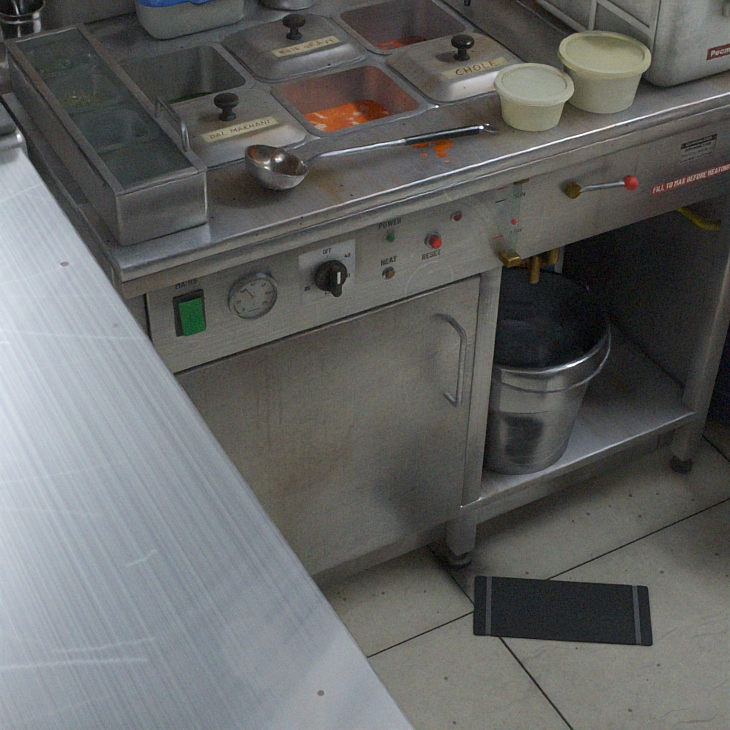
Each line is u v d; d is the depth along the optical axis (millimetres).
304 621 312
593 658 2178
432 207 1774
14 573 322
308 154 1732
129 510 338
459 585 2295
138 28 1996
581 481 2482
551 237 1921
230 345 1746
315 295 1765
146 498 341
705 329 2285
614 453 2409
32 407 366
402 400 1978
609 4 1883
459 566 2317
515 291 2295
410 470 2085
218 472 348
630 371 2472
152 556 327
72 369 378
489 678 2148
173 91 1972
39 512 337
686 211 2219
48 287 406
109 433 359
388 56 1928
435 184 1703
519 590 2282
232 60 1915
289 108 1814
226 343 1740
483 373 2038
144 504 340
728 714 2095
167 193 1558
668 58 1834
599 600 2266
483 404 2082
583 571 2318
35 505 339
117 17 2024
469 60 1885
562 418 2195
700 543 2368
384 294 1827
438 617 2241
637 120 1812
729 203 2126
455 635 2213
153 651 305
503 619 2235
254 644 307
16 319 395
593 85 1788
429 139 1733
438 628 2223
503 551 2352
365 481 2048
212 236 1594
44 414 364
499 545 2362
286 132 1745
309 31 1947
